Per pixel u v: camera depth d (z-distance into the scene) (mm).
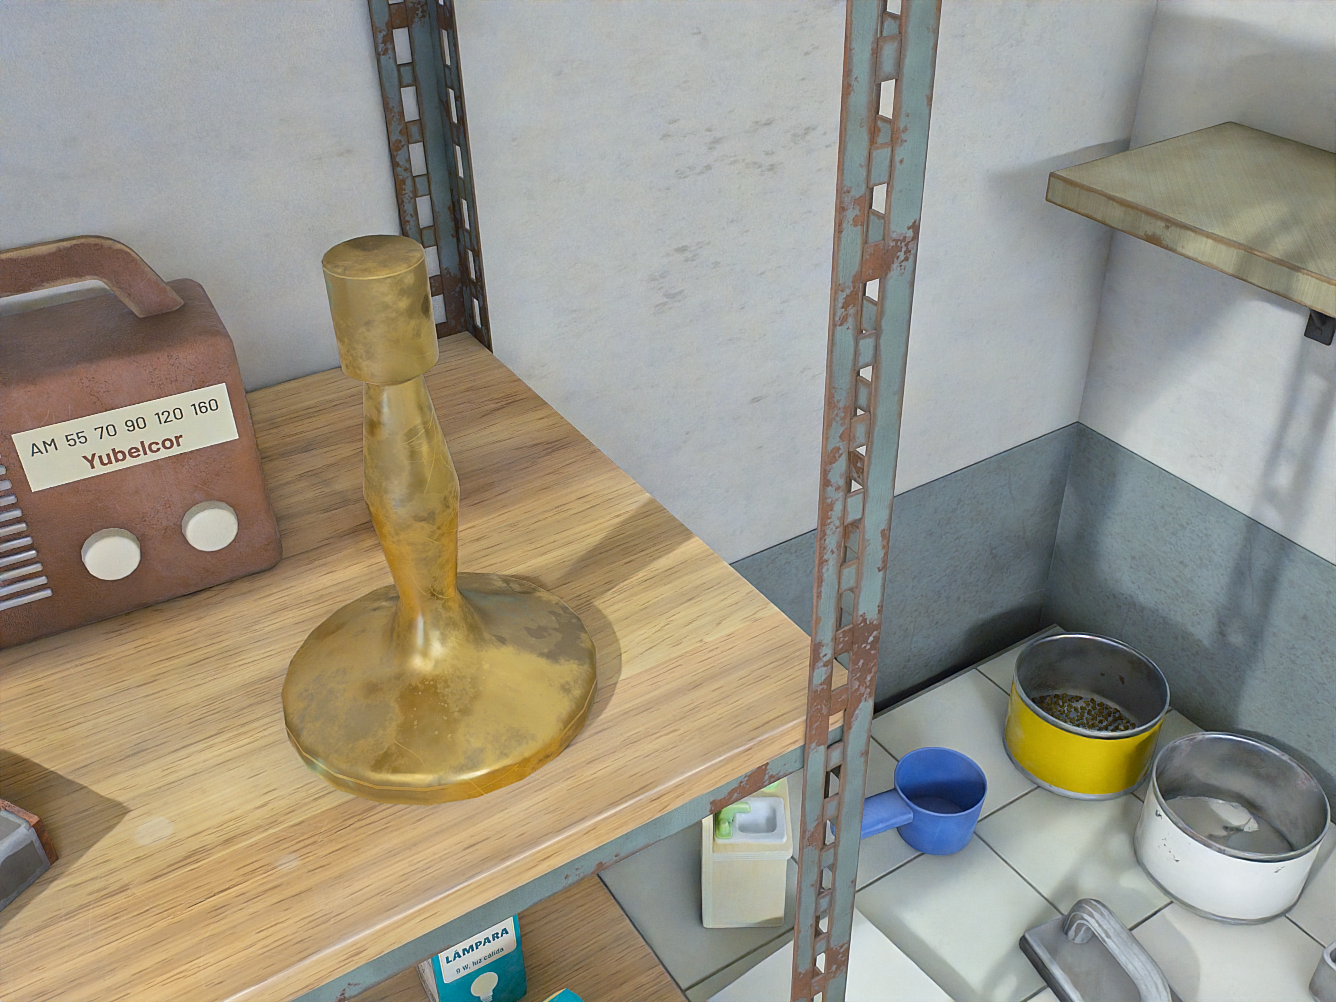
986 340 1098
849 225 391
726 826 995
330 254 417
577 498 642
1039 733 1133
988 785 1163
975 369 1108
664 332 898
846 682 525
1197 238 813
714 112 832
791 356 978
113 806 477
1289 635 1096
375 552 607
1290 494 1052
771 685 525
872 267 405
